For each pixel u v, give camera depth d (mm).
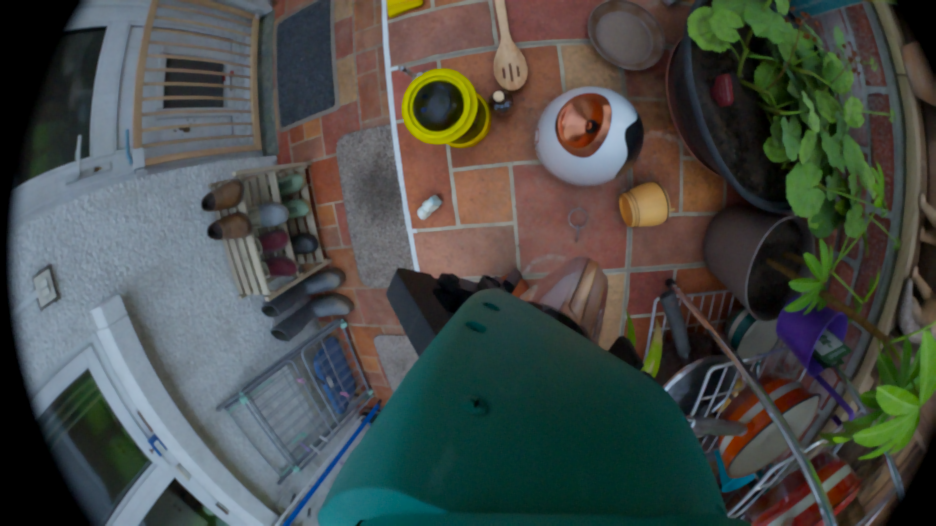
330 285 1328
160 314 579
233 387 864
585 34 413
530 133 491
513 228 554
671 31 377
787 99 229
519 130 492
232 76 869
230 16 754
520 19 419
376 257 1312
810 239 303
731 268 392
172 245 658
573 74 443
